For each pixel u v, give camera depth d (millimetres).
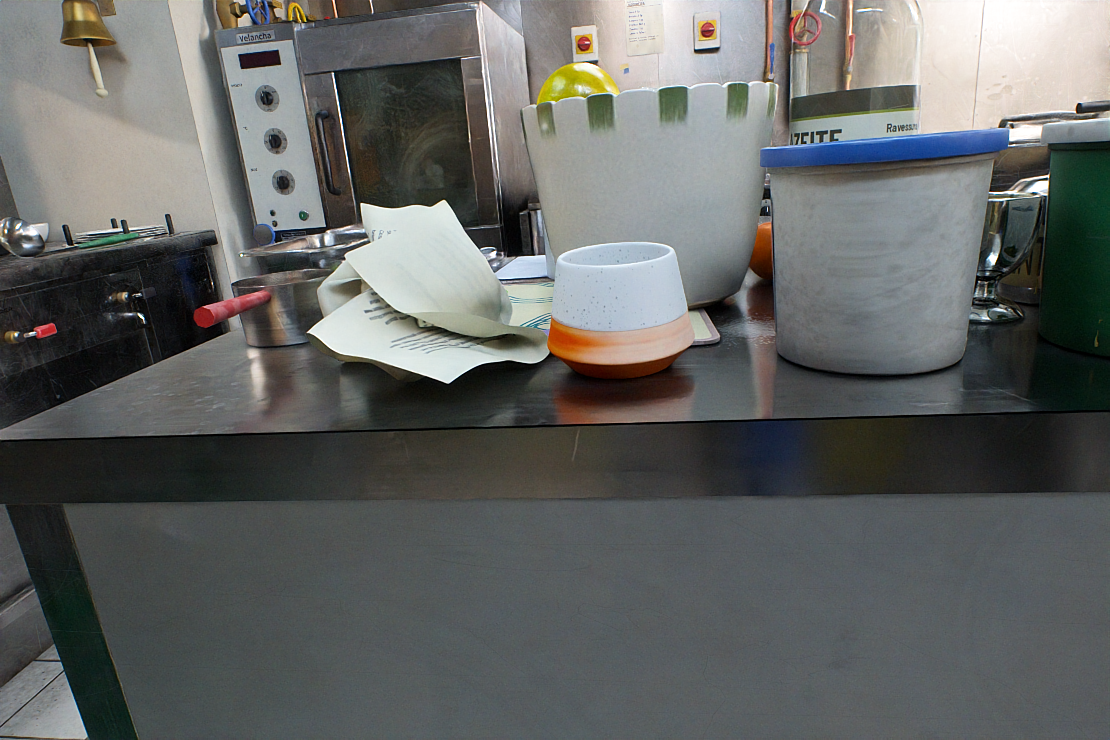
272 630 407
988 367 368
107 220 2306
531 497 354
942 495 327
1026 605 338
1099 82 2612
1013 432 311
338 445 360
